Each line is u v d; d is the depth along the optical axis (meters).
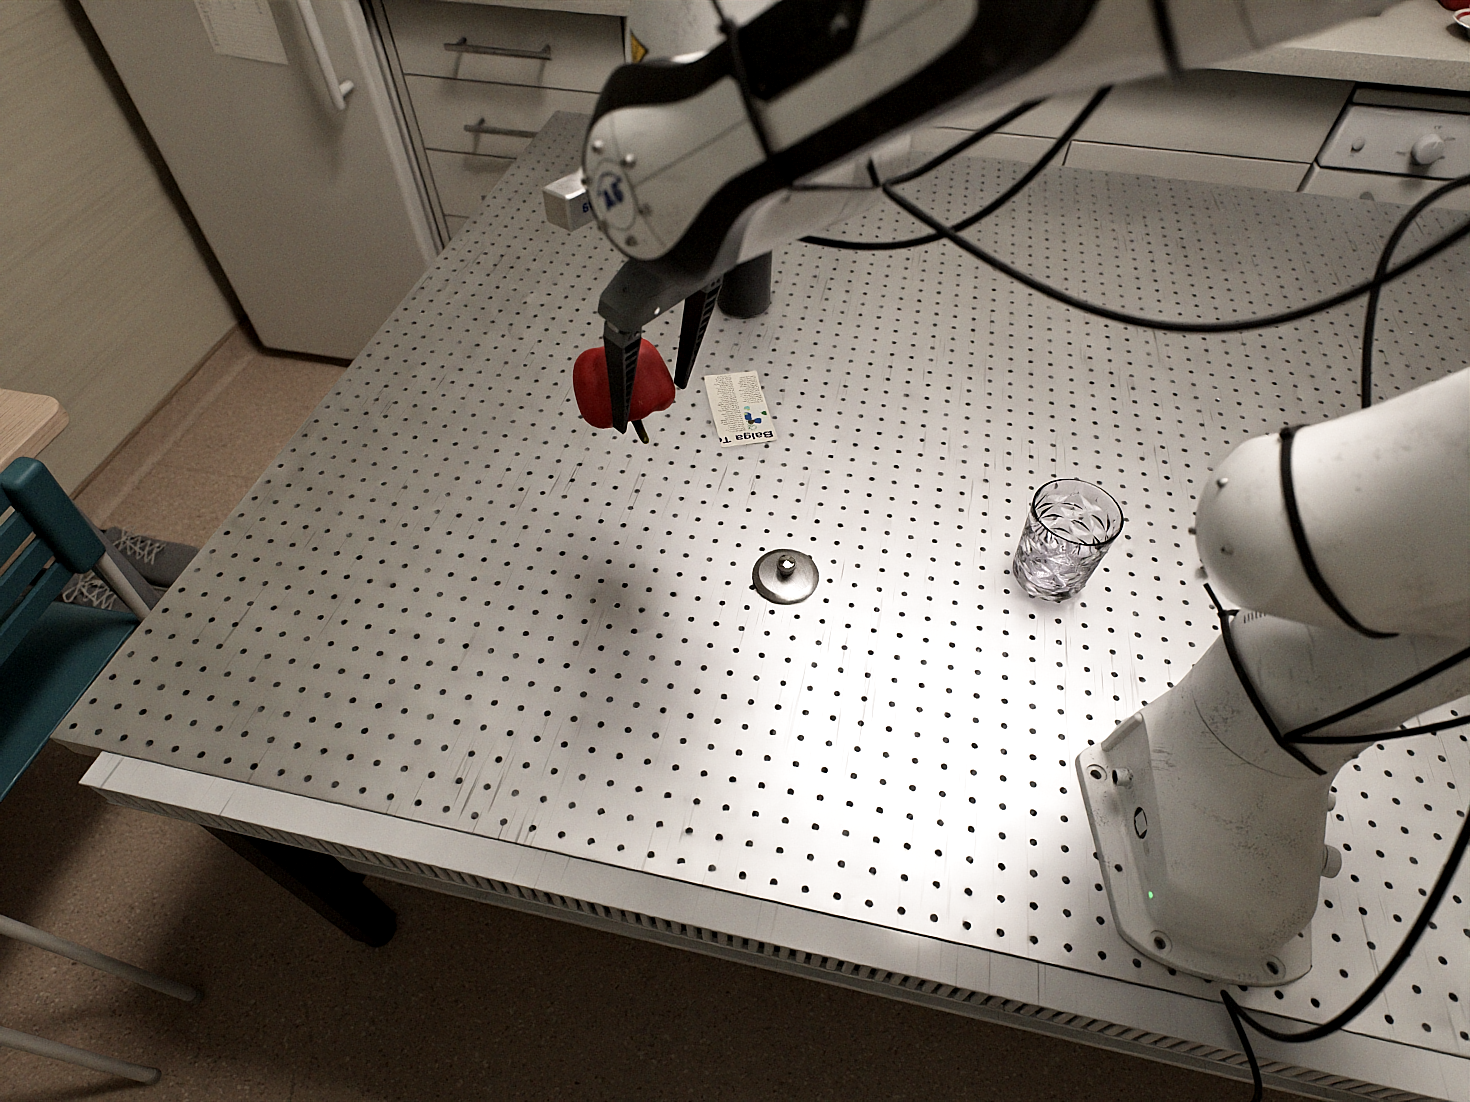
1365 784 0.710
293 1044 1.203
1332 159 1.384
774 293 1.153
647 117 0.355
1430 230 1.280
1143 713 0.654
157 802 0.698
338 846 0.683
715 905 0.644
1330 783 0.584
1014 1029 1.227
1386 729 0.510
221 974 1.260
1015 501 0.912
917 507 0.905
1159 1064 1.201
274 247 1.885
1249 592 0.437
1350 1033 0.594
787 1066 1.194
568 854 0.665
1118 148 1.449
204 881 1.345
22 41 1.523
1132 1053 1.006
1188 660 0.786
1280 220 1.293
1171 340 1.097
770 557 0.849
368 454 0.945
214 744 0.720
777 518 0.892
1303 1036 0.450
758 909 0.643
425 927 1.306
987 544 0.873
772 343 1.083
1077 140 1.458
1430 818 0.692
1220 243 1.249
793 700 0.754
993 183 1.355
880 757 0.720
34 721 1.030
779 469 0.938
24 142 1.554
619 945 1.293
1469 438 0.361
